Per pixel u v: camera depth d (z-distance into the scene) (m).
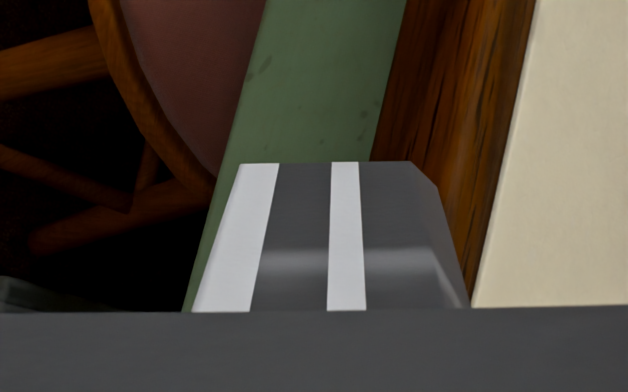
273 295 0.068
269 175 0.095
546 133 0.266
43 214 1.079
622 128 0.287
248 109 0.349
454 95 0.254
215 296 0.069
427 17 0.267
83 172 1.107
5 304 0.669
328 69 0.332
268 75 0.349
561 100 0.270
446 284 0.071
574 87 0.273
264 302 0.067
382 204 0.086
